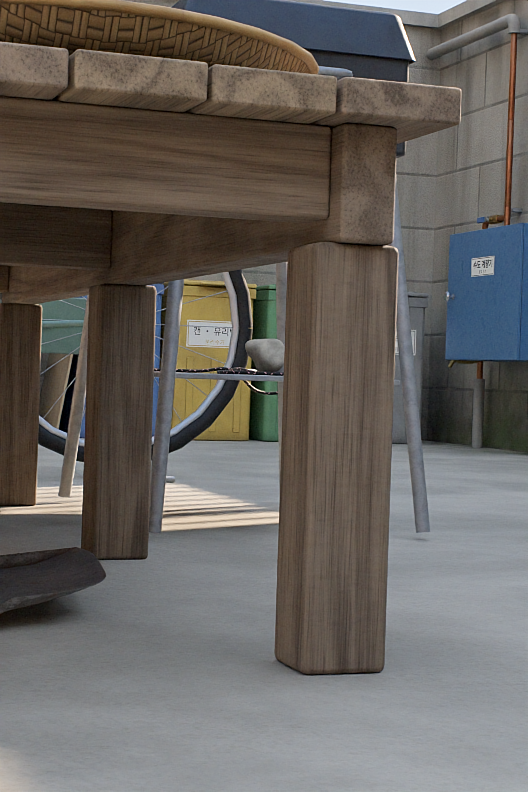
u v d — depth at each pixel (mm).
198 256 1527
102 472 1860
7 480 2539
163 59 1095
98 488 1859
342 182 1176
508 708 1095
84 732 980
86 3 1103
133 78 1088
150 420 1878
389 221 1187
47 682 1131
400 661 1262
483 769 920
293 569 1208
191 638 1337
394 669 1226
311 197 1189
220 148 1164
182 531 2230
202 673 1183
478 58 5570
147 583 1673
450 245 5218
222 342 5243
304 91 1133
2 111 1110
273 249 1318
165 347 2116
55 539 2073
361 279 1192
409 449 2228
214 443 5050
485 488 3346
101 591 1602
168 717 1030
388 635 1387
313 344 1183
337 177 1183
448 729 1022
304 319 1200
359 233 1179
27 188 1117
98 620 1417
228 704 1076
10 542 2020
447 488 3305
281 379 2182
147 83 1091
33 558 1623
